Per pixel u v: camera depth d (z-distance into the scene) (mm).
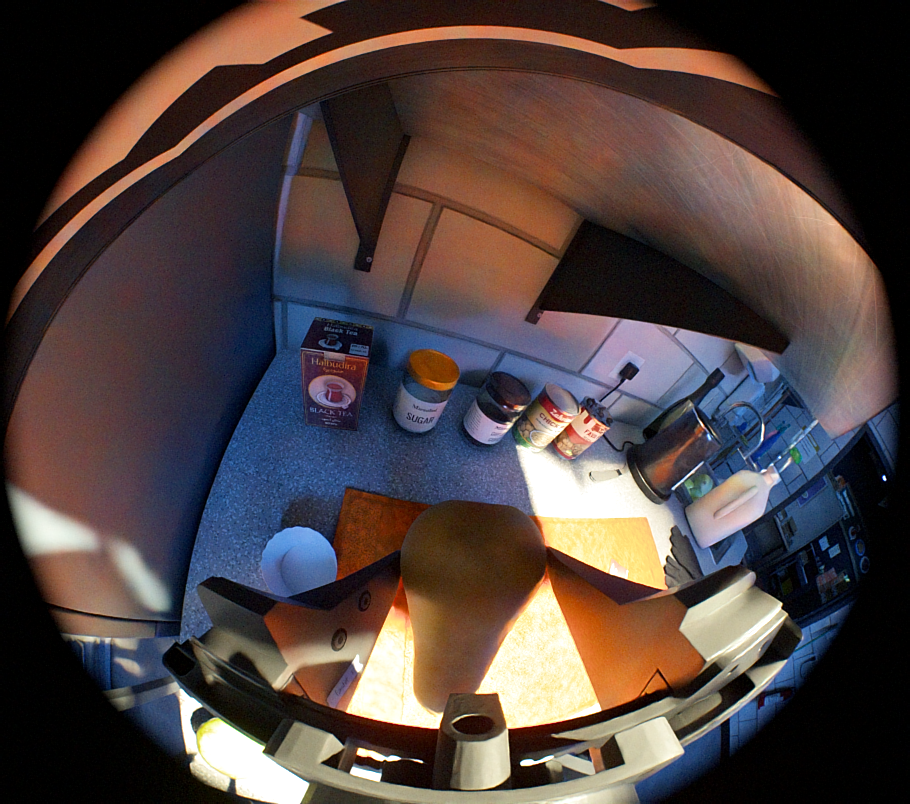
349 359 248
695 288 150
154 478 119
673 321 175
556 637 217
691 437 396
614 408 640
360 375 267
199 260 134
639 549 355
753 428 945
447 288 365
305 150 186
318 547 214
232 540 181
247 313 258
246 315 257
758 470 636
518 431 435
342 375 262
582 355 487
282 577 179
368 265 320
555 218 288
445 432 397
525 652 198
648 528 401
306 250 289
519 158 162
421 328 420
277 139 145
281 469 258
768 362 375
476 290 372
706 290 139
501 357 481
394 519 271
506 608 75
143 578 78
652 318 198
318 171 215
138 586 69
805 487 646
